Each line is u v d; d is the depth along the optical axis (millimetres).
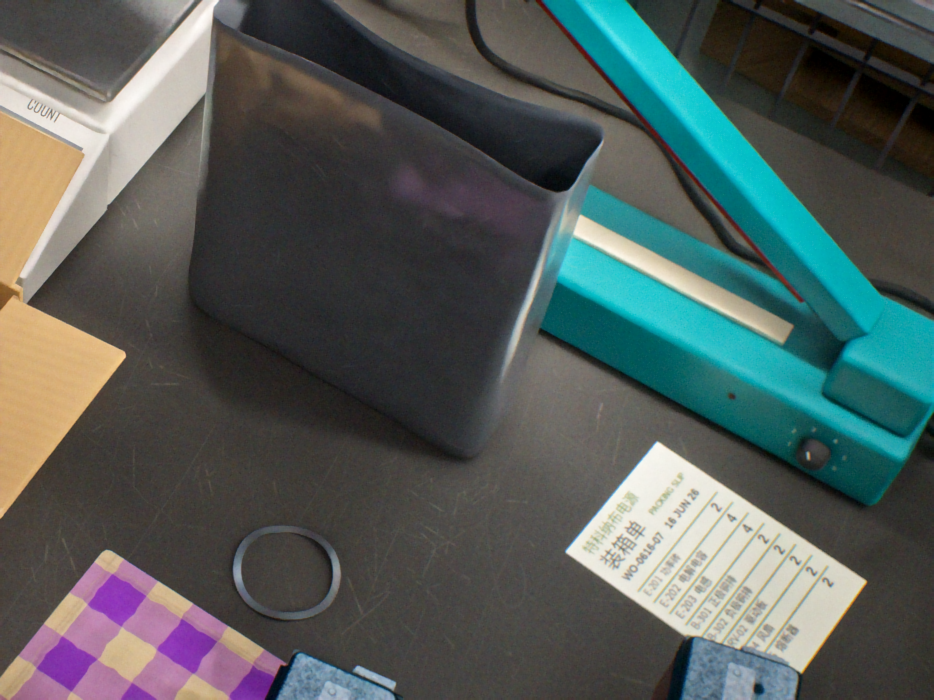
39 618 1043
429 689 1024
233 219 1078
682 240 1139
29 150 1037
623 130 1274
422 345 1052
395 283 1030
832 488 1108
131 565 1064
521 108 942
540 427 1128
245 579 1061
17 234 1029
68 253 1187
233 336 1162
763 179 1027
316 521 1085
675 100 1011
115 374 1143
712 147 1015
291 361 1149
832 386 1061
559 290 1127
